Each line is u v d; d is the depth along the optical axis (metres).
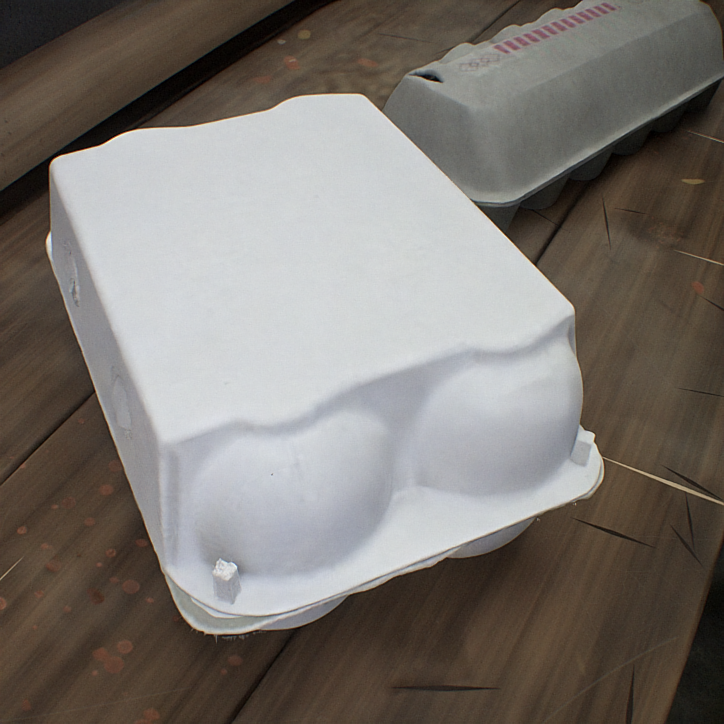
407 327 0.281
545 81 0.477
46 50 0.521
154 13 0.568
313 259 0.304
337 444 0.261
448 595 0.336
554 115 0.481
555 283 0.473
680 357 0.435
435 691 0.307
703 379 0.424
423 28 0.707
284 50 0.669
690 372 0.428
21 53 0.667
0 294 0.454
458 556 0.325
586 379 0.422
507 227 0.494
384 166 0.348
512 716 0.301
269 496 0.254
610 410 0.408
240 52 0.665
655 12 0.552
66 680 0.304
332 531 0.265
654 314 0.458
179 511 0.262
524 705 0.304
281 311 0.284
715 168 0.568
